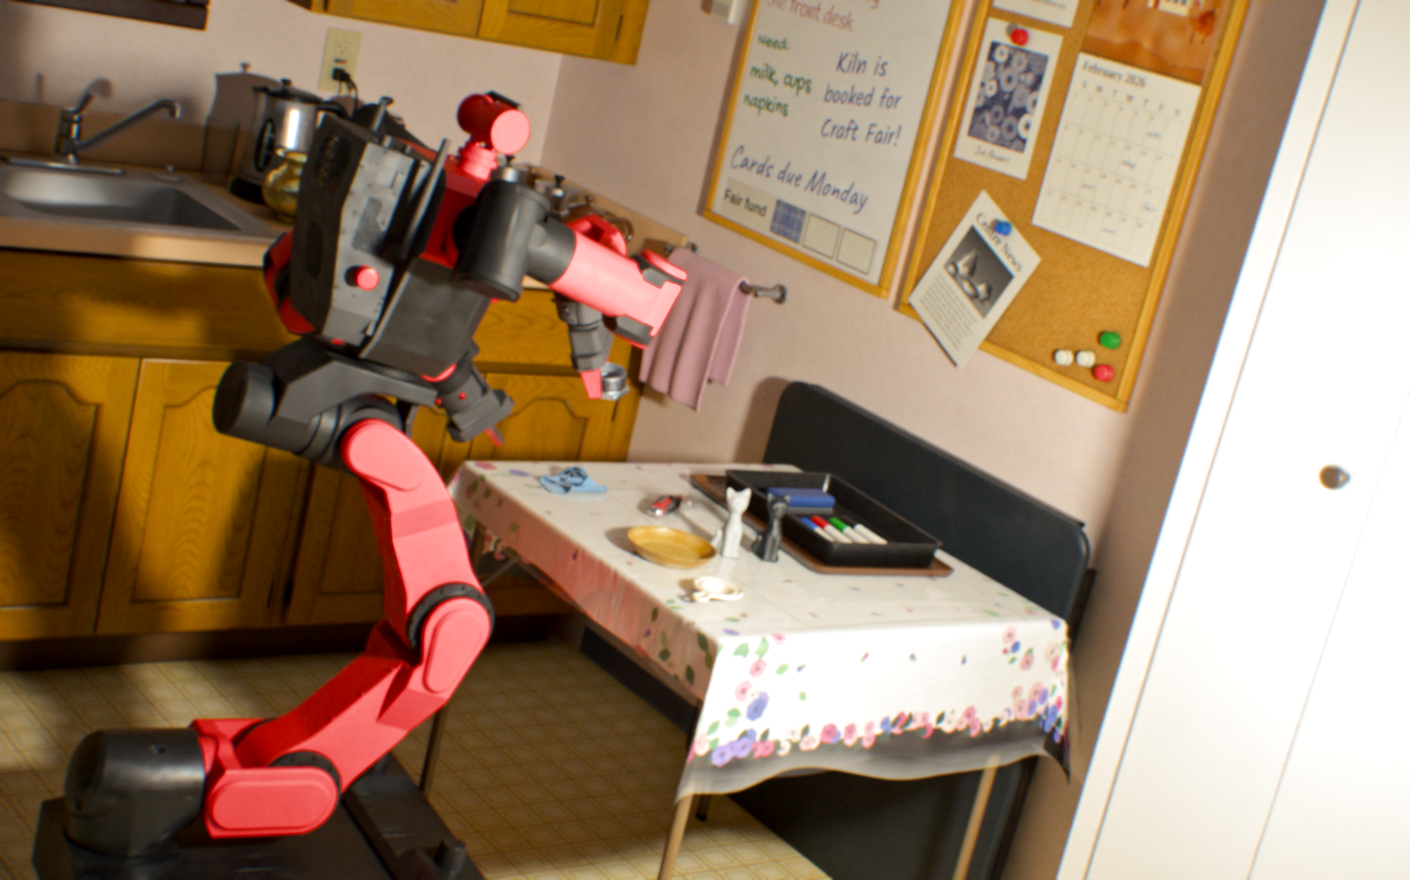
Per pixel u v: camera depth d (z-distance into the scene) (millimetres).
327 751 3304
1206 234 3526
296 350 3134
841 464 4098
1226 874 3069
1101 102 3680
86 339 3873
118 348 3940
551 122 5029
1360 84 2915
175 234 3919
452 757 4200
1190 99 3532
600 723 4528
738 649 3067
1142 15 3617
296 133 4345
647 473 3770
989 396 3904
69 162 4217
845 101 4200
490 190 2931
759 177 4403
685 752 4487
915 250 4032
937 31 4002
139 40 4377
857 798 4025
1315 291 2964
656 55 4711
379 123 3181
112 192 4252
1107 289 3669
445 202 2992
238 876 3236
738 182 4456
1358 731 2903
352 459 3111
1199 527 3112
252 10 4500
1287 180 3001
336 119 3081
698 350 4446
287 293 3305
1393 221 2871
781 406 4241
